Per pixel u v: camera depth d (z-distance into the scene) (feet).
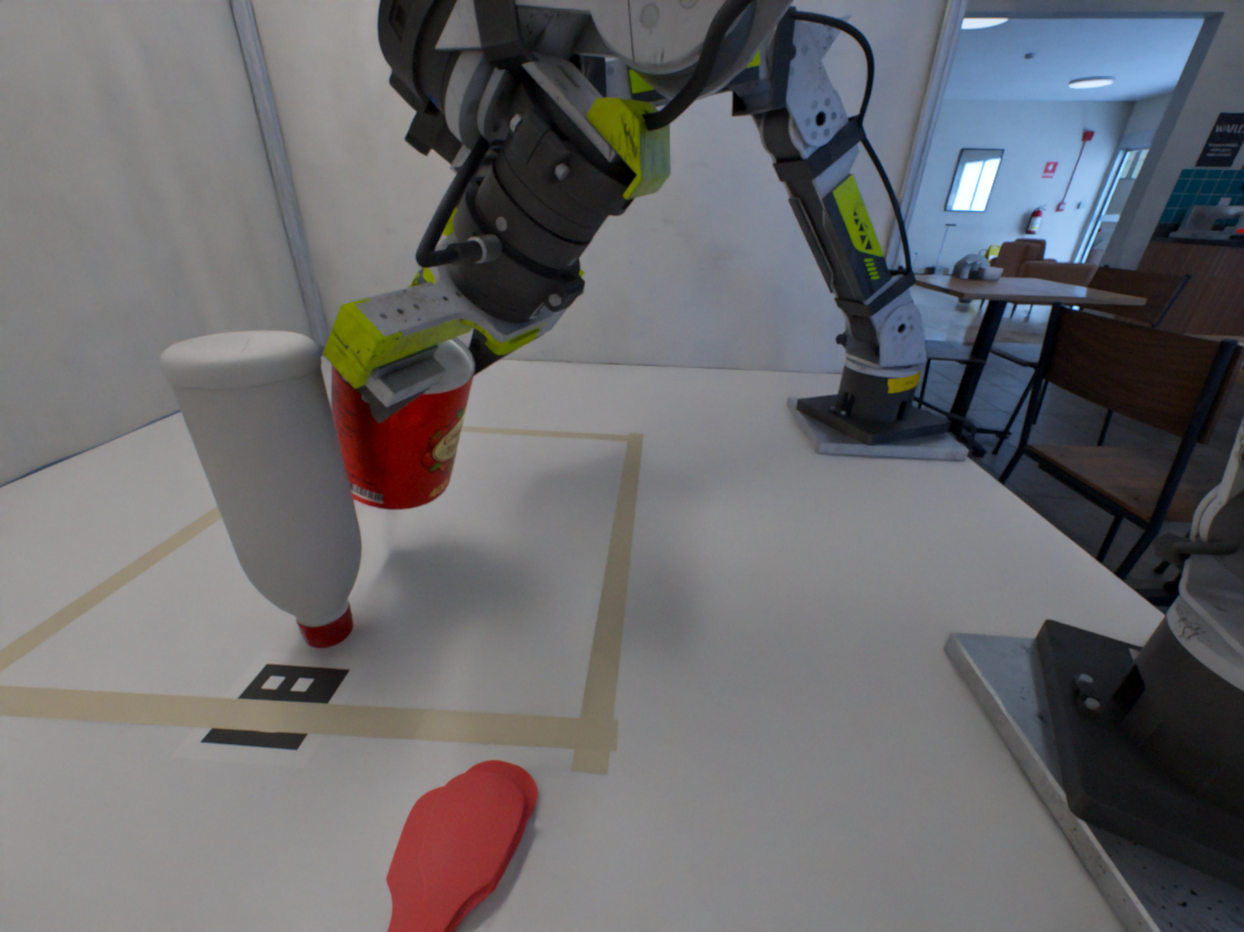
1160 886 0.732
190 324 2.465
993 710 1.018
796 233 2.917
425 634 1.203
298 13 2.632
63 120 1.901
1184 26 16.730
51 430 1.925
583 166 0.685
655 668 1.129
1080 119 27.750
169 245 2.344
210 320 2.589
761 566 1.463
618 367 3.271
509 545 1.527
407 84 0.757
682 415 2.529
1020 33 17.725
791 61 1.509
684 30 0.578
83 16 1.947
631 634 1.218
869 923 0.731
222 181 2.594
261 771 0.906
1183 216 13.274
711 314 3.166
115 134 2.078
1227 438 9.053
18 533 1.526
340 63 2.721
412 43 0.683
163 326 2.327
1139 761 0.848
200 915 0.722
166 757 0.925
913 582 1.414
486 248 0.752
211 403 0.819
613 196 0.732
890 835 0.835
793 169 1.749
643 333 3.252
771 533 1.615
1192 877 0.743
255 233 2.847
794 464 2.062
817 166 1.680
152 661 1.116
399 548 1.501
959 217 30.306
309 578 1.005
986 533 1.642
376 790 0.881
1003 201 29.758
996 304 7.819
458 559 1.461
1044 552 1.555
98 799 0.858
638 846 0.812
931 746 0.977
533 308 0.905
